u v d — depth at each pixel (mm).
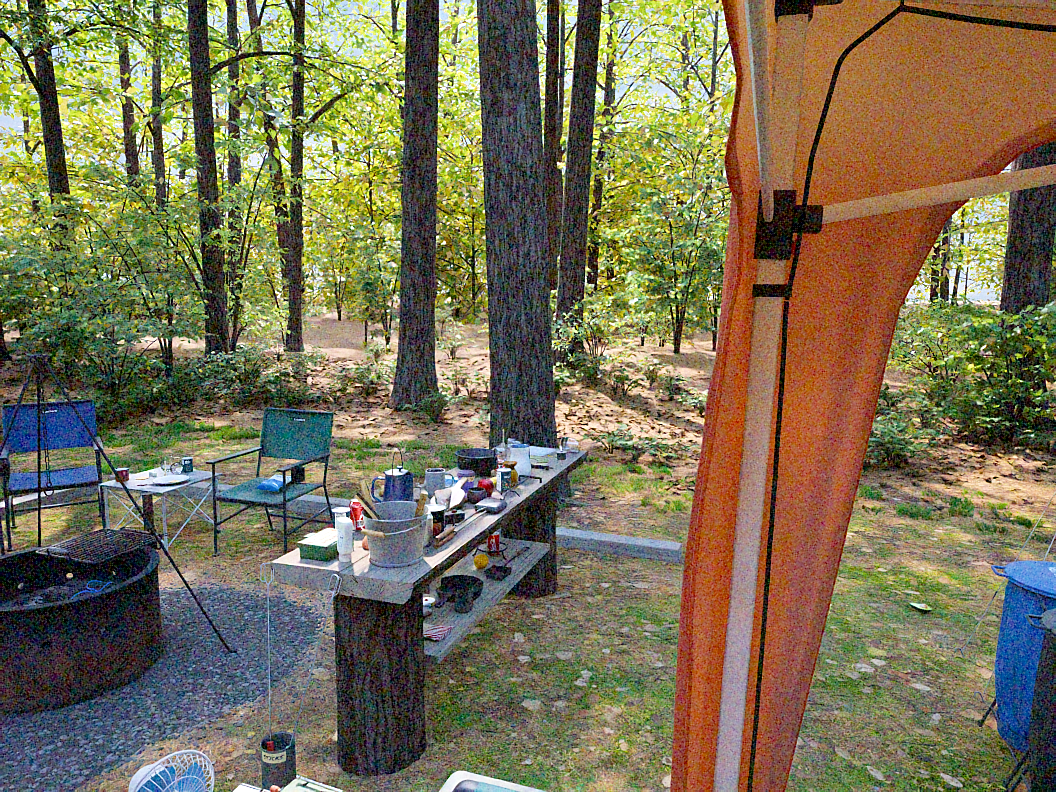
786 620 952
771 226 801
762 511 885
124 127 33030
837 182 853
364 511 2615
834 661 3510
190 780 1351
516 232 5730
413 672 2706
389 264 30252
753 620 954
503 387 5920
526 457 3745
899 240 831
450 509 3111
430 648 2916
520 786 1368
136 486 4869
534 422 5917
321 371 13095
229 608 4026
